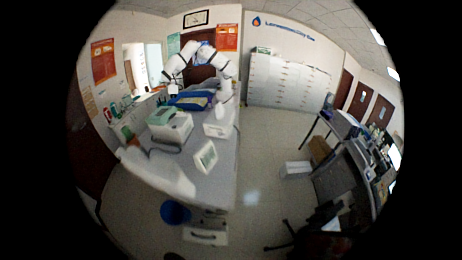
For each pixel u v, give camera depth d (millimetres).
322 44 1391
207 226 461
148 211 504
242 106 2540
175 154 350
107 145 604
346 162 468
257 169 1163
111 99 664
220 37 1668
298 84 2036
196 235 276
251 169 1164
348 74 1642
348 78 1753
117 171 685
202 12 1176
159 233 343
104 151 539
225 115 465
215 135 438
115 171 661
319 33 1191
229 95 655
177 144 395
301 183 937
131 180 713
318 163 907
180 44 1713
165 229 417
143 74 2337
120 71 699
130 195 537
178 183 165
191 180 274
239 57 2128
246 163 1237
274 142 1555
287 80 2027
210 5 1043
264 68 1934
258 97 2401
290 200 784
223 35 1634
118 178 610
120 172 706
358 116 1825
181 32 1501
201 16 1254
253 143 1532
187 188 197
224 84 646
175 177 175
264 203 801
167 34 1459
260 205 786
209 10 1163
